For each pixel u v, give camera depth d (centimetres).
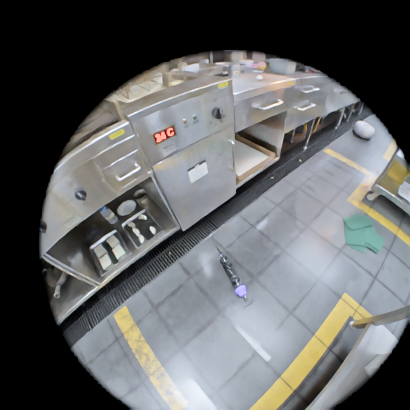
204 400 77.5
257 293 104.8
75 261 79.0
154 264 117.8
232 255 118.6
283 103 97.6
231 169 103.4
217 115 72.4
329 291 103.0
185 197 94.6
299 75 95.0
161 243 137.4
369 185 149.5
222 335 93.8
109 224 112.5
